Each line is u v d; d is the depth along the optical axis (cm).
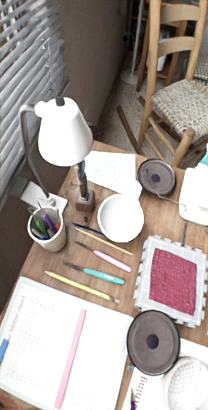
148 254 40.7
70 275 39.9
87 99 98.9
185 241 44.3
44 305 36.6
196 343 34.9
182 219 46.8
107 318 36.2
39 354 32.7
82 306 36.9
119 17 123.4
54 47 48.1
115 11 109.0
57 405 28.6
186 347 34.6
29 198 44.2
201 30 80.0
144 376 32.2
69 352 32.8
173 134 129.9
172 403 30.0
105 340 34.4
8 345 32.9
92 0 69.9
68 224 44.9
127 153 55.3
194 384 31.5
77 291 38.6
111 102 146.3
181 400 30.2
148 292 37.3
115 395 30.3
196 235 45.1
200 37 82.5
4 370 30.8
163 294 36.8
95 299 38.0
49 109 20.5
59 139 21.6
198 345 34.7
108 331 35.1
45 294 37.5
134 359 31.2
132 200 43.7
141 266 39.5
